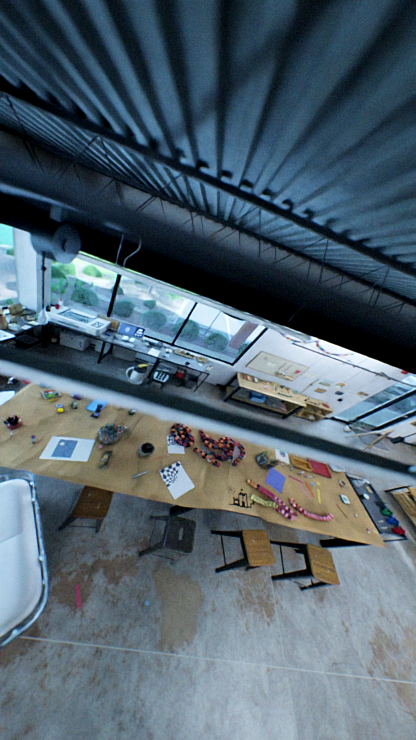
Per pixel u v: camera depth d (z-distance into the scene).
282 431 0.629
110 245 1.798
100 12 0.516
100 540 2.204
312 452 0.611
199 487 2.259
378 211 0.988
